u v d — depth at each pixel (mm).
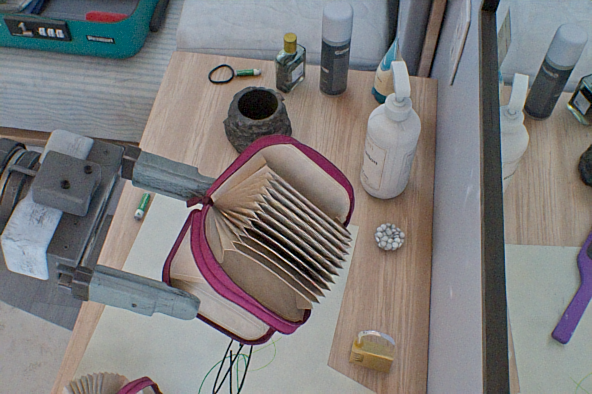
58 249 414
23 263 429
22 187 424
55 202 418
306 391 776
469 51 776
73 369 791
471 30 780
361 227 905
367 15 1313
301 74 1037
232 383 782
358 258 878
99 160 454
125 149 474
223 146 983
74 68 1376
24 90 1401
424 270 868
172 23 1449
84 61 1384
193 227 453
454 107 842
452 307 680
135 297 424
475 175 643
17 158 432
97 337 813
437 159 947
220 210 463
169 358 798
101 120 1447
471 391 544
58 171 417
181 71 1069
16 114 1473
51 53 1397
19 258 423
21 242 410
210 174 954
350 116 1017
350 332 819
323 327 822
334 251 481
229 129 964
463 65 809
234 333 490
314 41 1284
